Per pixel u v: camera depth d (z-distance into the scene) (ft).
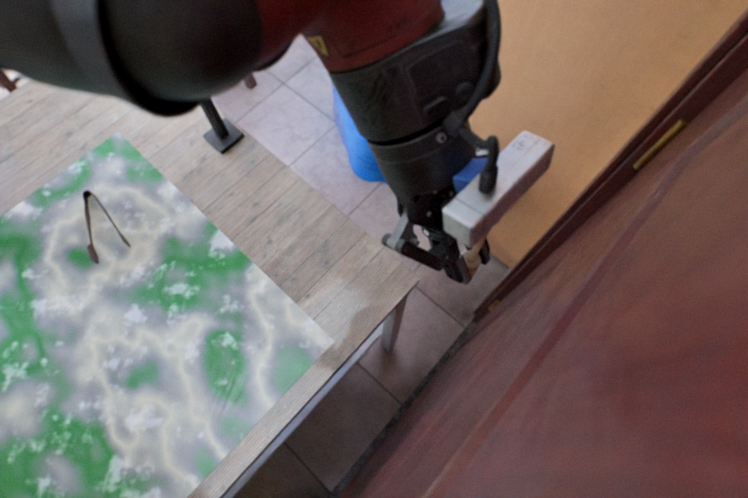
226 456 2.049
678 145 1.323
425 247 5.022
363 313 2.304
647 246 0.790
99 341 2.277
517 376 0.962
